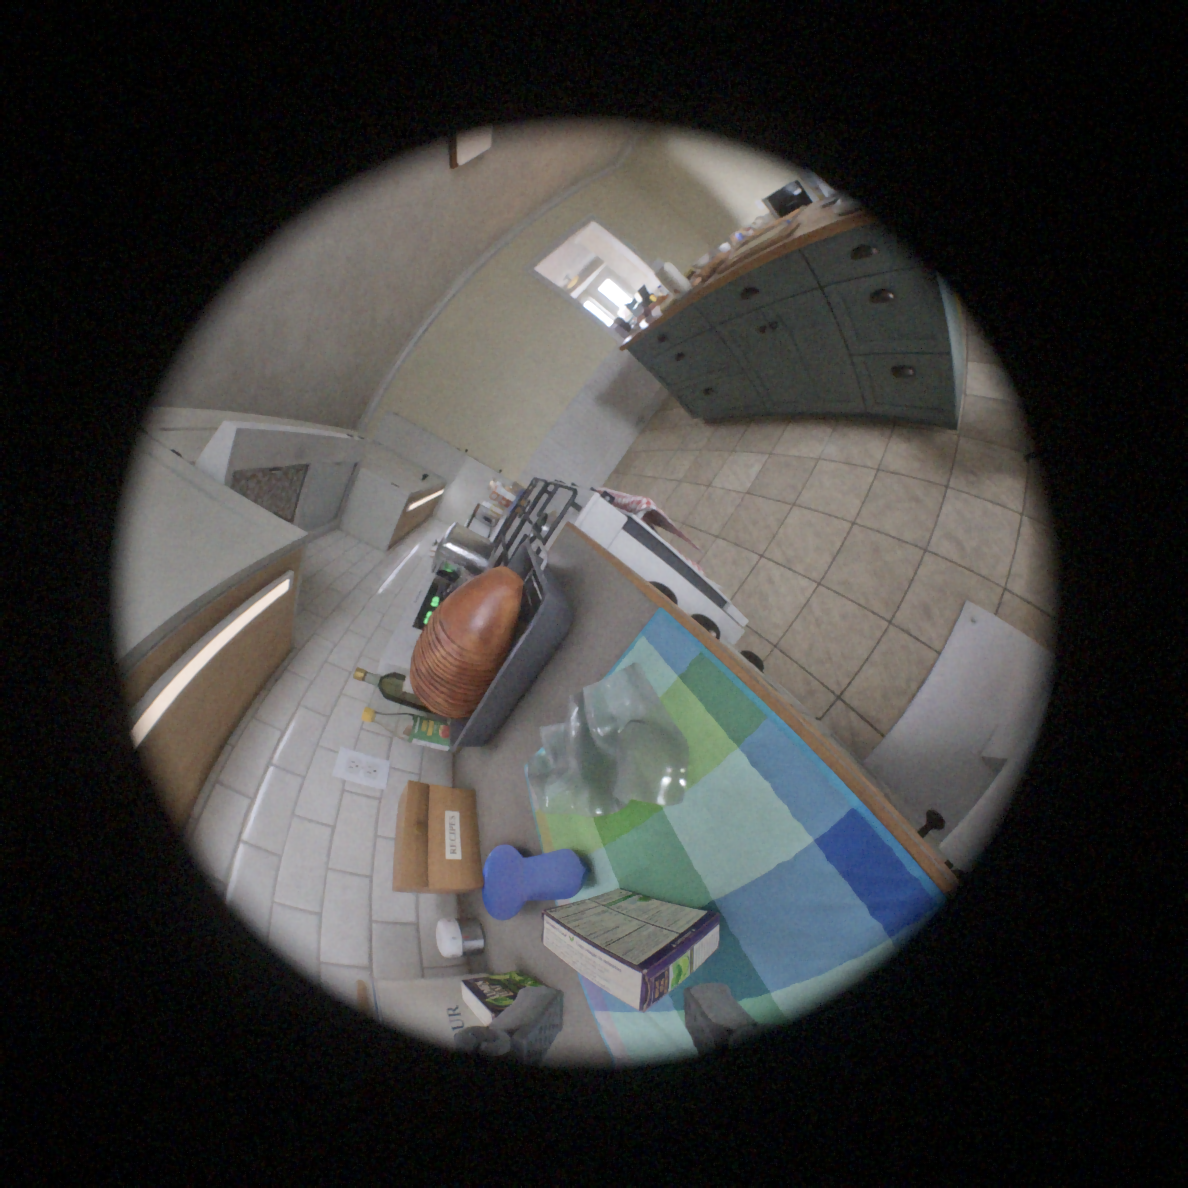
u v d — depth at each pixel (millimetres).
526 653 336
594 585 359
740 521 1244
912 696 422
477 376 2019
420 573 1167
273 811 183
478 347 1878
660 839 140
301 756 294
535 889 172
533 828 238
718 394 1353
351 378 1265
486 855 276
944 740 287
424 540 1507
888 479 642
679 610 230
